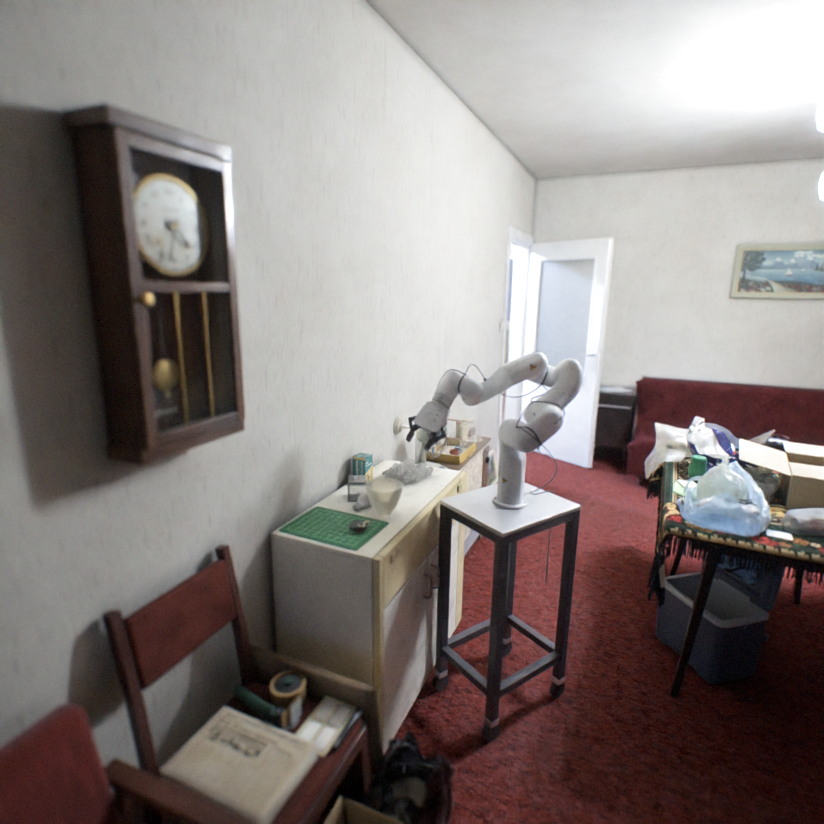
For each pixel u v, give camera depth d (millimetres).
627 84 2631
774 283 4267
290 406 1737
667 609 2326
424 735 1874
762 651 2338
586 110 3016
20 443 977
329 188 1813
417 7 1940
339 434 2051
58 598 1075
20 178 931
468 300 3381
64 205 1005
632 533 3467
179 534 1355
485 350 3883
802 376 4321
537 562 3080
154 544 1285
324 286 1848
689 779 1718
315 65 1671
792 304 4251
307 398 1823
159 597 1263
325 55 1713
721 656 2093
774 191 4150
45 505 1031
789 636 2443
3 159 904
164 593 1281
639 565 3061
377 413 2339
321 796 1199
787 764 1777
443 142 2717
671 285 4578
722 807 1625
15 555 989
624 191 4580
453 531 2166
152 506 1267
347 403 2083
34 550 1021
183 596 1305
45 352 1001
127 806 1114
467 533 3057
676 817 1592
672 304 4604
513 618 2216
